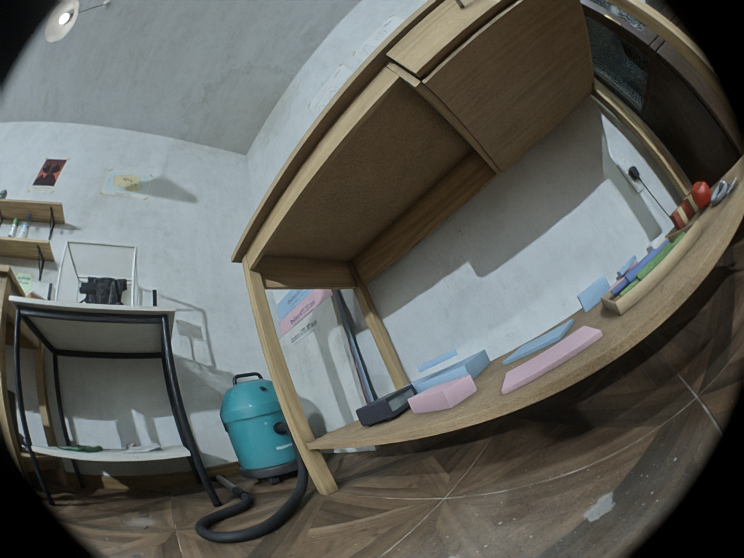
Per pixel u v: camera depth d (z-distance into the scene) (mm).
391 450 807
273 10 1327
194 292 1438
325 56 1691
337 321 1180
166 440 816
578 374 224
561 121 601
